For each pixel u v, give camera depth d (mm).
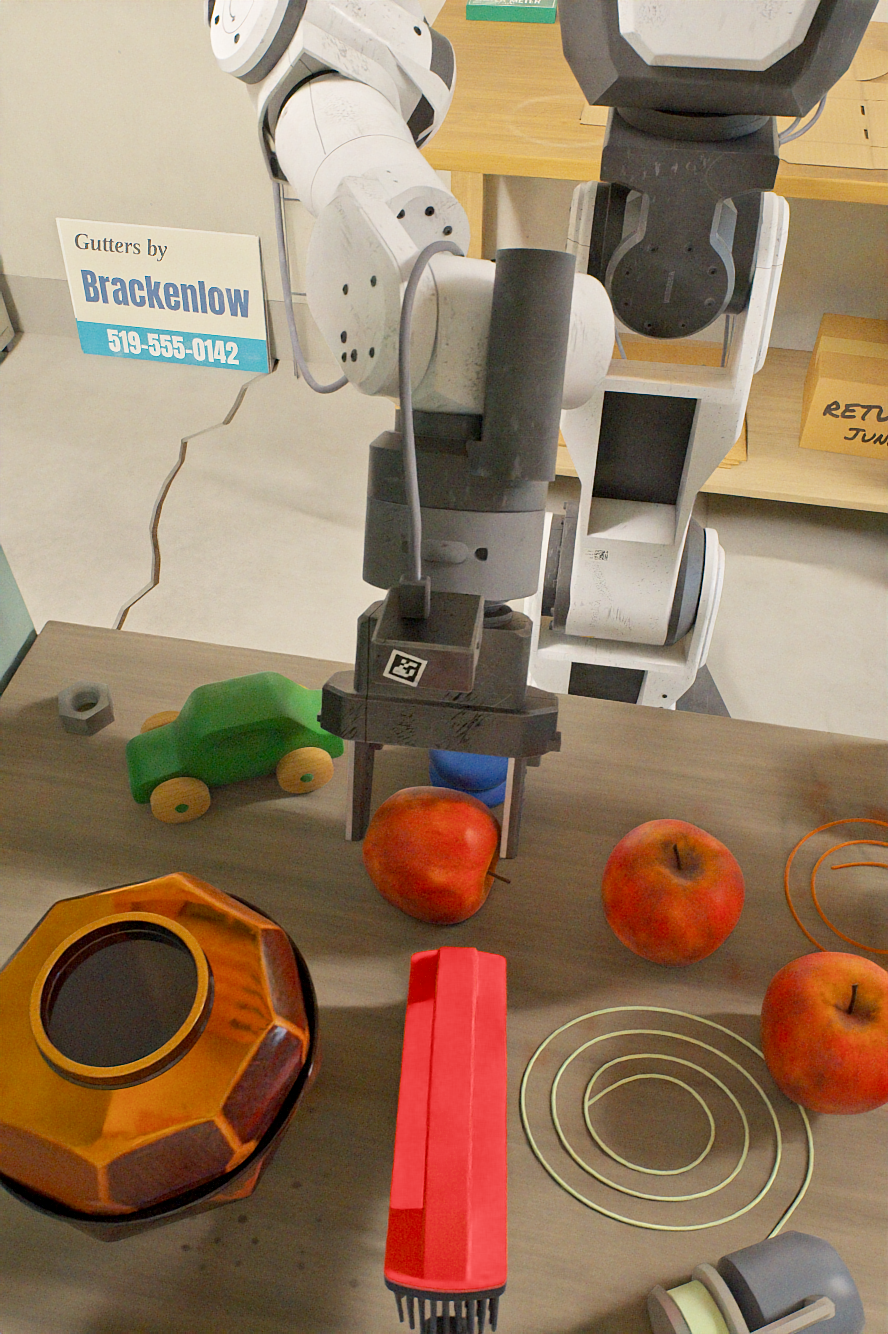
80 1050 425
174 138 2228
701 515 2186
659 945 533
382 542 514
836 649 1942
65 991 442
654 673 1181
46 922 470
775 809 637
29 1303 471
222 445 2354
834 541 2131
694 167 810
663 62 741
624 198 882
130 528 2177
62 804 644
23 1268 480
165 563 2108
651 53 733
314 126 586
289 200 2248
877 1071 471
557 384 468
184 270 2420
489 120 1576
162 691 702
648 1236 486
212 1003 439
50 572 2094
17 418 2427
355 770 561
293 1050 445
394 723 539
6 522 2193
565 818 634
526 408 464
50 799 646
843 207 2069
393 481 503
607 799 643
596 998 561
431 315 471
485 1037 493
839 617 1994
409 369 436
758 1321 425
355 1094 529
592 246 903
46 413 2438
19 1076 423
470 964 486
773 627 1979
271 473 2289
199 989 433
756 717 1840
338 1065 539
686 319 903
